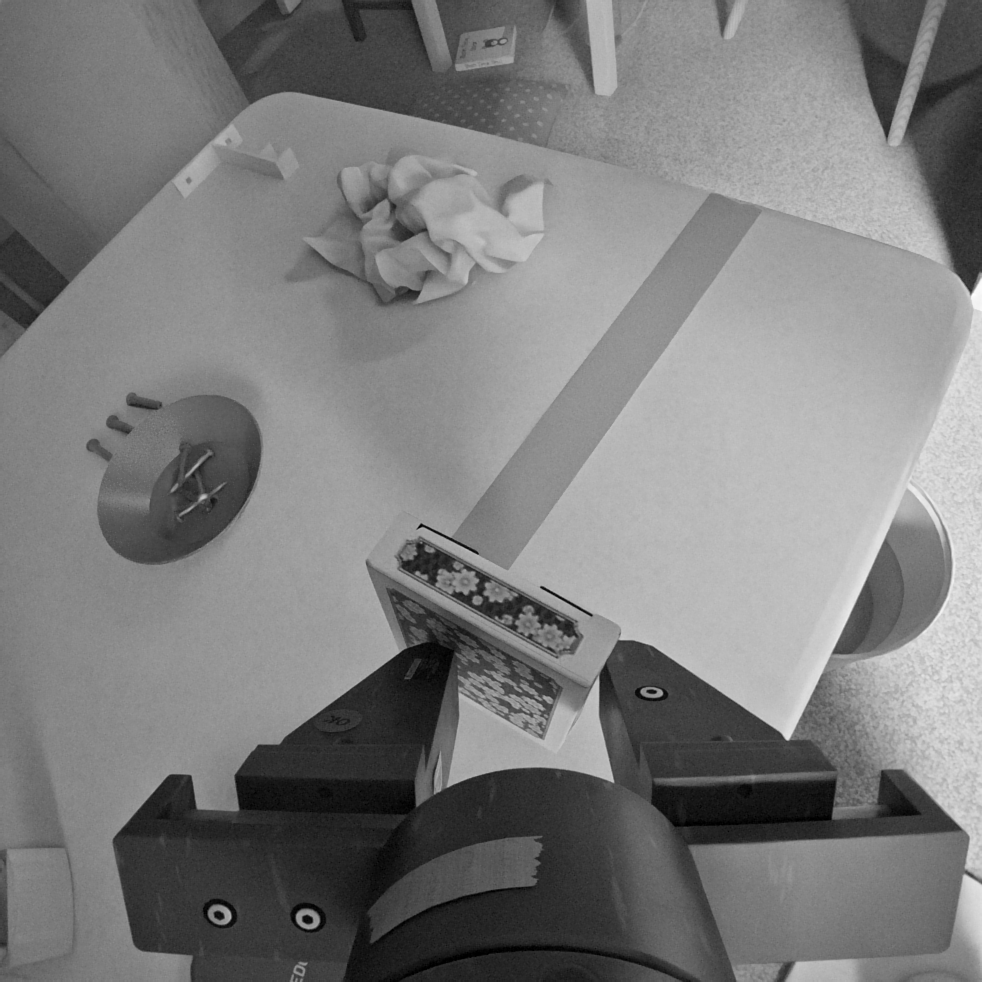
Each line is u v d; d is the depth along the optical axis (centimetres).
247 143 55.9
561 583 33.3
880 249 37.9
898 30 153.2
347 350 42.8
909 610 82.1
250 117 57.7
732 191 140.0
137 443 40.4
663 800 11.9
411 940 7.7
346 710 16.2
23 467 44.7
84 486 42.6
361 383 41.3
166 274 50.3
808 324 36.7
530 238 42.1
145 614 37.4
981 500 101.7
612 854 8.8
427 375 40.5
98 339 48.7
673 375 37.1
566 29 177.8
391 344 42.2
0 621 39.4
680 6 173.8
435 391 39.9
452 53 184.4
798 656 29.5
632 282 40.5
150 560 36.0
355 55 194.9
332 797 12.2
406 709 16.2
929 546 80.0
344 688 33.2
